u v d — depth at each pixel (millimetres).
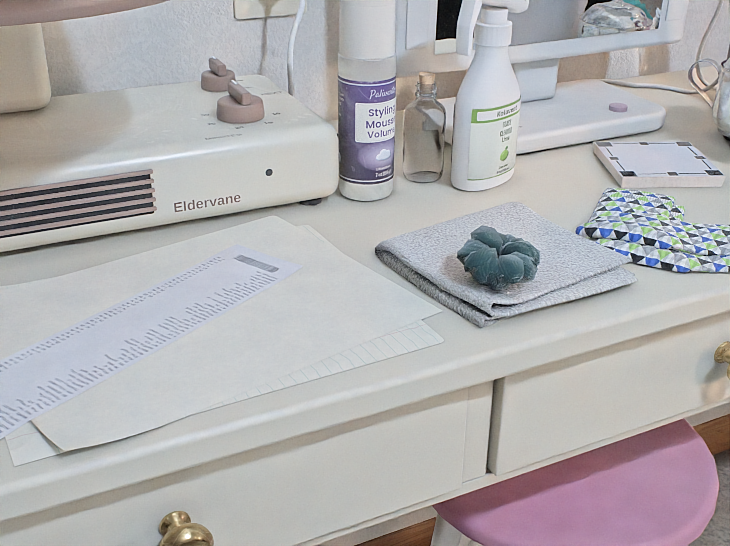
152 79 949
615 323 649
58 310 648
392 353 603
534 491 934
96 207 723
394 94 799
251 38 978
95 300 661
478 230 666
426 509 1424
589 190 861
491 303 624
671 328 715
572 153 951
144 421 533
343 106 796
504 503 918
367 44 763
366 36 760
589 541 872
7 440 518
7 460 503
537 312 654
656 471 964
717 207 828
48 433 518
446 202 832
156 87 886
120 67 929
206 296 667
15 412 539
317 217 799
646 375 725
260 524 606
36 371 578
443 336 624
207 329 627
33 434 523
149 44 932
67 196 711
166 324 631
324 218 798
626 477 955
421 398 593
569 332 633
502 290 654
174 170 741
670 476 957
